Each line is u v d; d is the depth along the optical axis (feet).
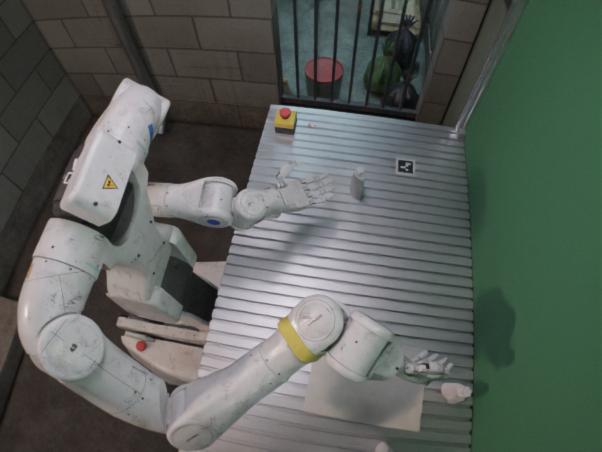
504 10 3.955
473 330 3.116
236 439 2.726
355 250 3.491
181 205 2.575
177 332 4.161
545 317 2.040
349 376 1.737
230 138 7.517
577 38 1.937
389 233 3.570
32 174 6.372
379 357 1.845
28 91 5.902
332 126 4.218
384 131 4.181
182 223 6.594
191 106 7.271
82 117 7.565
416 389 2.893
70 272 1.560
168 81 6.714
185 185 2.635
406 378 1.991
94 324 1.581
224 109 7.218
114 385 1.650
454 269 3.386
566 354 1.762
